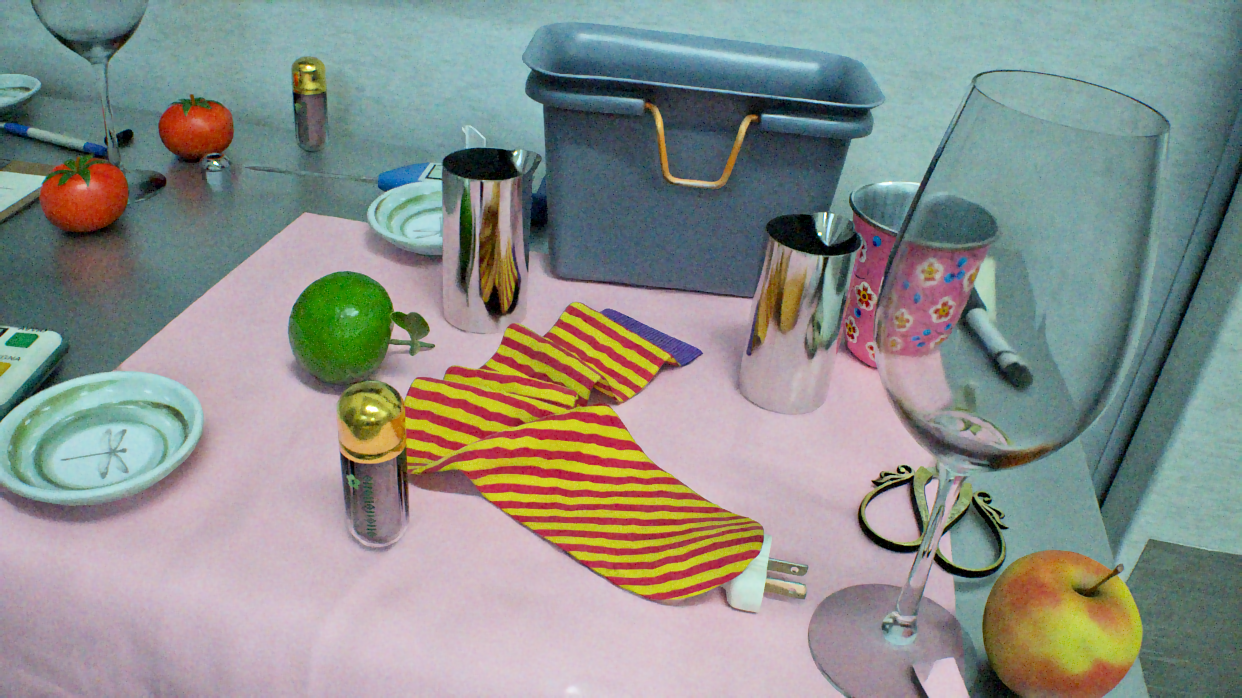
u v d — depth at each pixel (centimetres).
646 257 61.4
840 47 71.5
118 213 63.5
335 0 77.8
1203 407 70.0
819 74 64.2
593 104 54.6
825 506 46.2
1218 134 68.2
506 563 40.8
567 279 63.2
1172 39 65.7
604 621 38.1
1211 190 70.0
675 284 62.3
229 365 51.7
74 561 38.6
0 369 45.8
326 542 41.0
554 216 60.2
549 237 61.5
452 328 56.9
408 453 46.4
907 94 72.1
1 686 41.9
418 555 40.9
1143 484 75.7
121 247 62.2
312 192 71.7
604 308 60.4
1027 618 34.6
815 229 51.9
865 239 53.2
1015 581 35.9
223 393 49.5
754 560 40.6
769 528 44.4
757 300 50.6
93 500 39.0
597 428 46.1
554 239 61.1
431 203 68.1
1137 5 65.1
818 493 46.9
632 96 54.5
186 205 68.2
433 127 81.9
